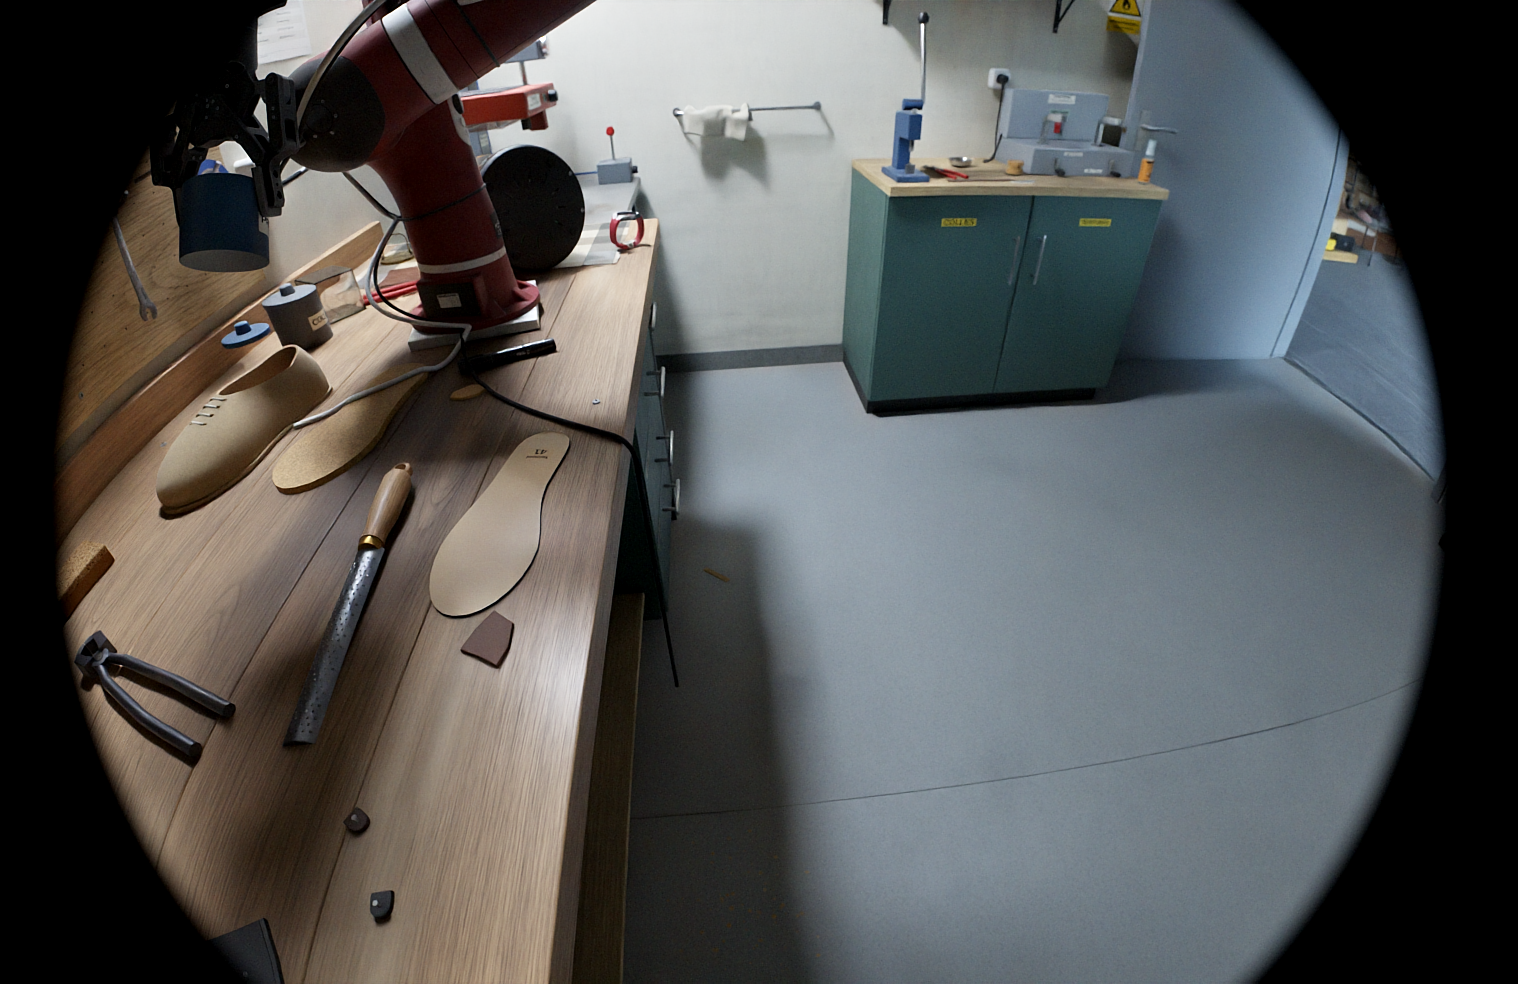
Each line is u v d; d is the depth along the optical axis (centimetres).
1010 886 107.5
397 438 68.5
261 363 72.7
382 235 138.2
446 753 37.7
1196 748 126.0
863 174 213.0
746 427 237.9
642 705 142.3
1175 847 109.7
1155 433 226.1
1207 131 210.0
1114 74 210.5
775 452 223.5
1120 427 230.0
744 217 238.0
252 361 89.8
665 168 224.2
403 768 36.9
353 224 129.2
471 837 33.5
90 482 60.8
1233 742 126.1
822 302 262.4
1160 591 163.3
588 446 65.5
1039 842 113.6
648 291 107.1
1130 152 197.3
